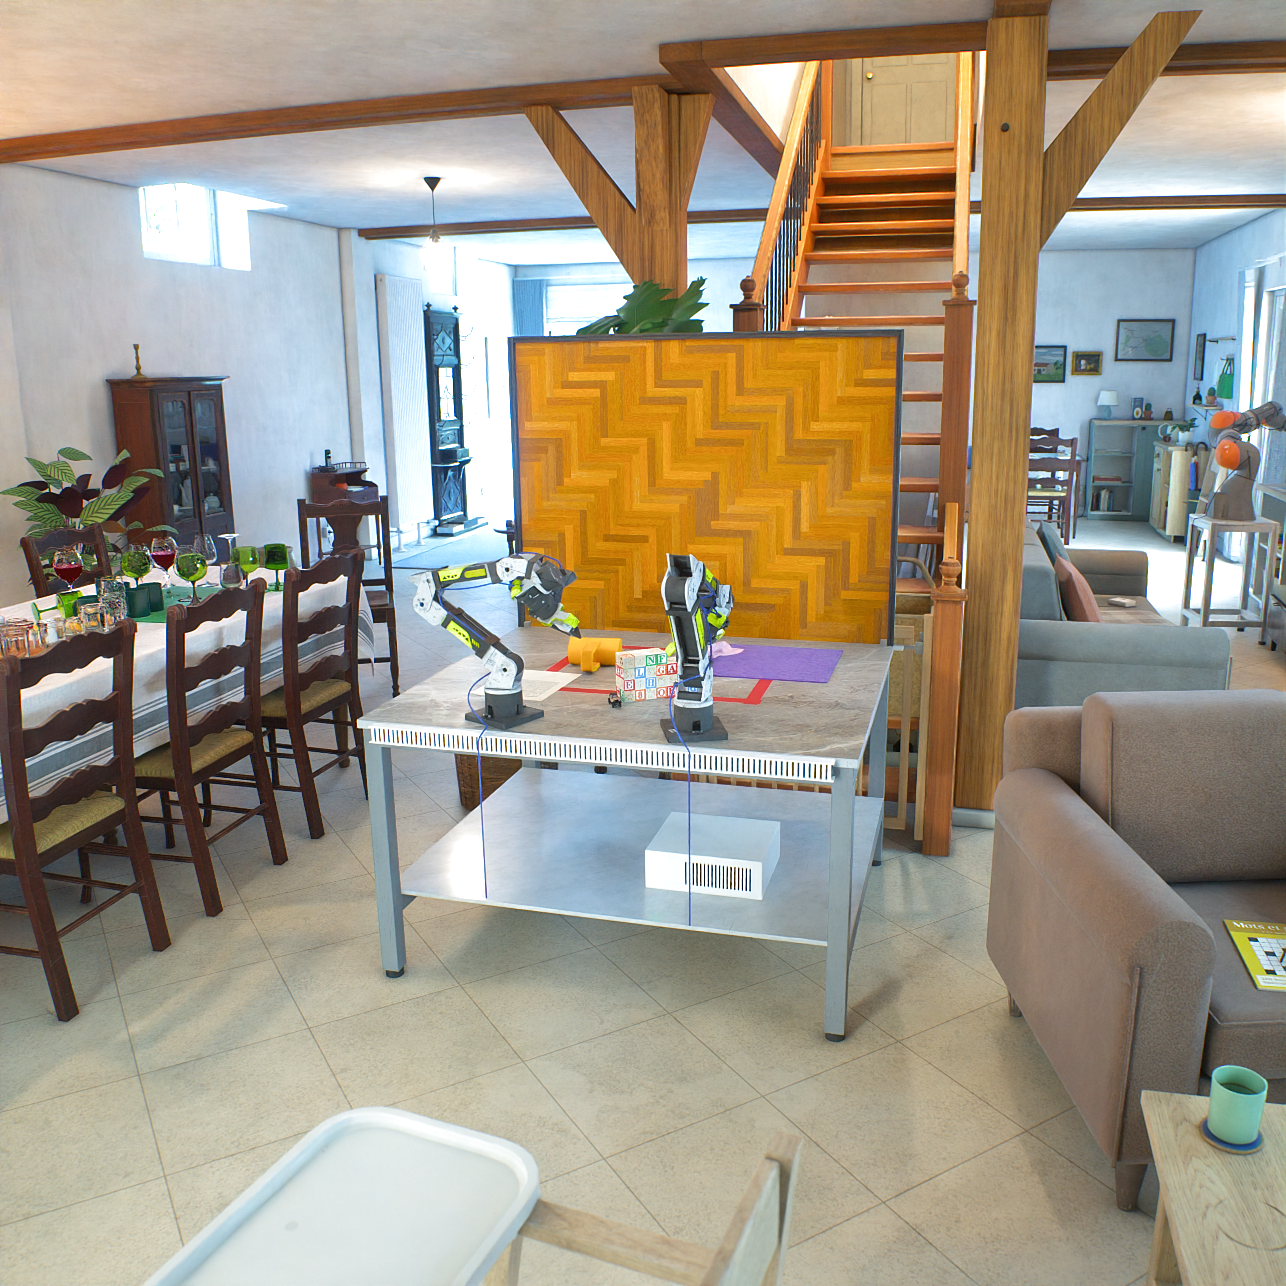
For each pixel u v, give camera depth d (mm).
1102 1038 2059
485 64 4262
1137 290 11303
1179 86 4605
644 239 4647
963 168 5247
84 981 2994
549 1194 2206
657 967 3062
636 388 3580
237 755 3545
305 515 5734
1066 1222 2100
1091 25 3780
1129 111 3374
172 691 3198
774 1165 1015
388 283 9572
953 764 3646
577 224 8734
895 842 3844
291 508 8680
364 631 4514
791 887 2993
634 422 3606
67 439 6381
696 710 2664
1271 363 8621
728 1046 2696
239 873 3657
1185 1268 1449
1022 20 3359
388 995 2933
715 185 7276
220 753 3454
